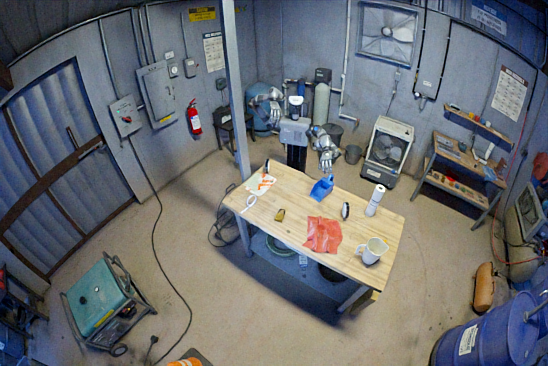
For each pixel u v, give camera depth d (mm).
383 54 2145
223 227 2099
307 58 2816
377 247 1053
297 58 2912
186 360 1080
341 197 1446
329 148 1303
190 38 2190
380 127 2267
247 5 2591
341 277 1591
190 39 2198
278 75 3312
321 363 1205
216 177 2970
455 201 2351
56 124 1359
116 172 2266
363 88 2581
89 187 1972
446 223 2095
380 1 1674
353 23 2084
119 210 2418
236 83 1141
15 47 441
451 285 1477
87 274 1200
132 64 1756
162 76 2016
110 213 2337
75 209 1836
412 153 2617
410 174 2810
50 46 854
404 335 1246
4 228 851
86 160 1832
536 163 1016
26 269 1073
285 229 1269
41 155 1280
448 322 1187
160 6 1627
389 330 1322
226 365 1215
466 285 1410
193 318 1528
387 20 1728
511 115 1237
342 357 1220
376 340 1279
